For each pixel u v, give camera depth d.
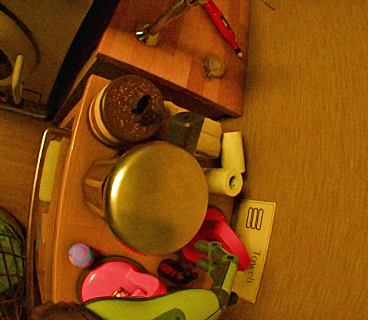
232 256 0.181
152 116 0.295
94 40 0.513
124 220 0.199
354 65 0.330
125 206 0.199
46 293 0.499
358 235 0.283
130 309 0.108
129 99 0.276
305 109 0.409
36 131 0.945
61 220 0.293
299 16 0.443
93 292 0.290
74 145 0.307
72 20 0.324
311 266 0.333
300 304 0.323
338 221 0.317
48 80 0.596
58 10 0.293
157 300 0.121
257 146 0.488
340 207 0.320
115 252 0.339
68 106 0.693
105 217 0.201
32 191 0.319
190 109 0.579
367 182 0.291
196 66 0.460
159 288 0.276
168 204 0.216
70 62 1.029
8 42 0.314
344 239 0.301
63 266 0.289
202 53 0.471
